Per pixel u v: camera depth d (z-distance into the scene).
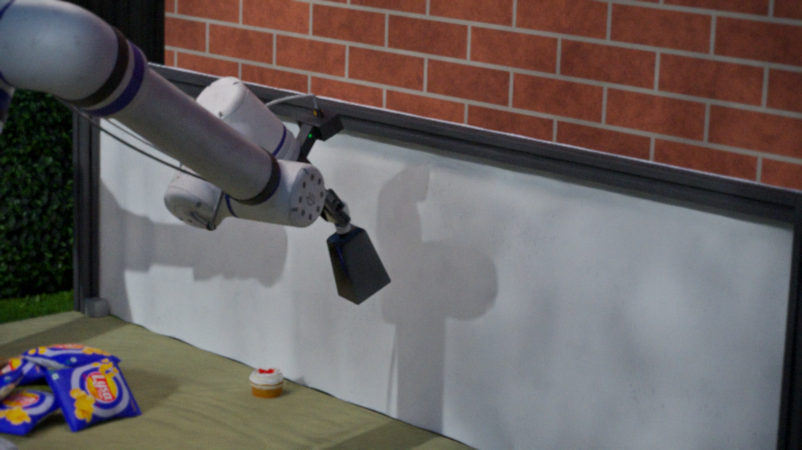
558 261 3.185
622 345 3.104
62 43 2.403
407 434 3.440
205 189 2.946
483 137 3.207
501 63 3.541
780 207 2.795
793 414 2.814
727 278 2.932
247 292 3.807
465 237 3.339
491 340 3.320
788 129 3.104
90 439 3.357
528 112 3.508
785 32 3.084
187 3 4.190
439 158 3.359
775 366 2.886
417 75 3.704
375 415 3.542
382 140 3.463
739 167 3.184
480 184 3.292
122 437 3.373
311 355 3.688
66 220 7.077
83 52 2.414
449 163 3.344
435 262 3.401
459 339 3.383
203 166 2.733
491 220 3.281
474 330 3.346
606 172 3.031
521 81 3.511
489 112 3.579
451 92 3.644
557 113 3.458
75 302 4.183
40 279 7.047
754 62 3.135
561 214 3.166
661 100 3.284
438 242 3.389
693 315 2.985
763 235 2.868
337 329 3.617
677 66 3.250
